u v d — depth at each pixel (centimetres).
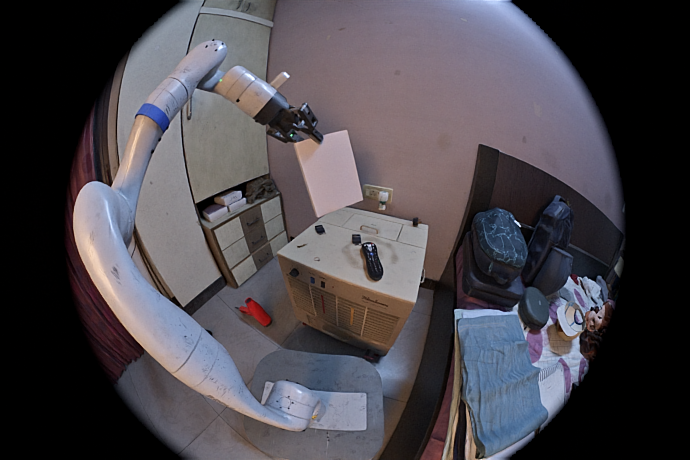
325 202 43.7
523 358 20.4
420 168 88.2
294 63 82.9
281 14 56.8
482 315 40.3
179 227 75.3
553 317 30.1
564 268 31.0
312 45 71.4
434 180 87.5
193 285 88.4
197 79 13.2
